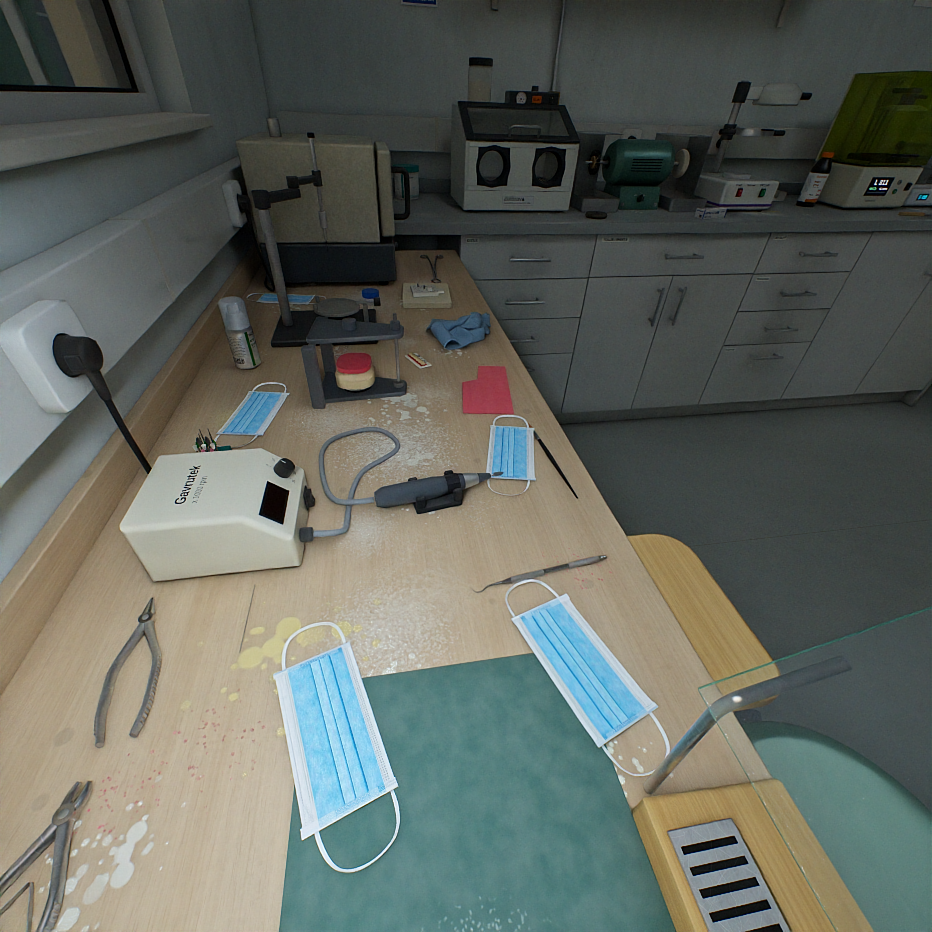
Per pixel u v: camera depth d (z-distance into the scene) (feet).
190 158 3.022
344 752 1.149
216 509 1.425
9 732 1.175
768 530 5.588
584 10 5.597
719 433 7.231
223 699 1.250
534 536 1.756
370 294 3.575
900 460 6.820
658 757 1.175
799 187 7.277
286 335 3.024
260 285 3.919
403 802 1.076
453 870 0.986
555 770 1.138
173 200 2.388
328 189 3.498
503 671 1.329
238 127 4.231
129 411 2.061
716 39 5.990
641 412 7.416
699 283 5.956
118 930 0.910
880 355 7.245
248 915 0.929
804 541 5.466
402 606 1.495
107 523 1.737
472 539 1.733
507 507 1.877
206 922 0.921
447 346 3.067
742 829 1.020
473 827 1.044
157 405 2.181
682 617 1.503
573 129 5.200
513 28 5.587
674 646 1.417
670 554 1.713
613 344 6.310
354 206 3.596
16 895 0.932
